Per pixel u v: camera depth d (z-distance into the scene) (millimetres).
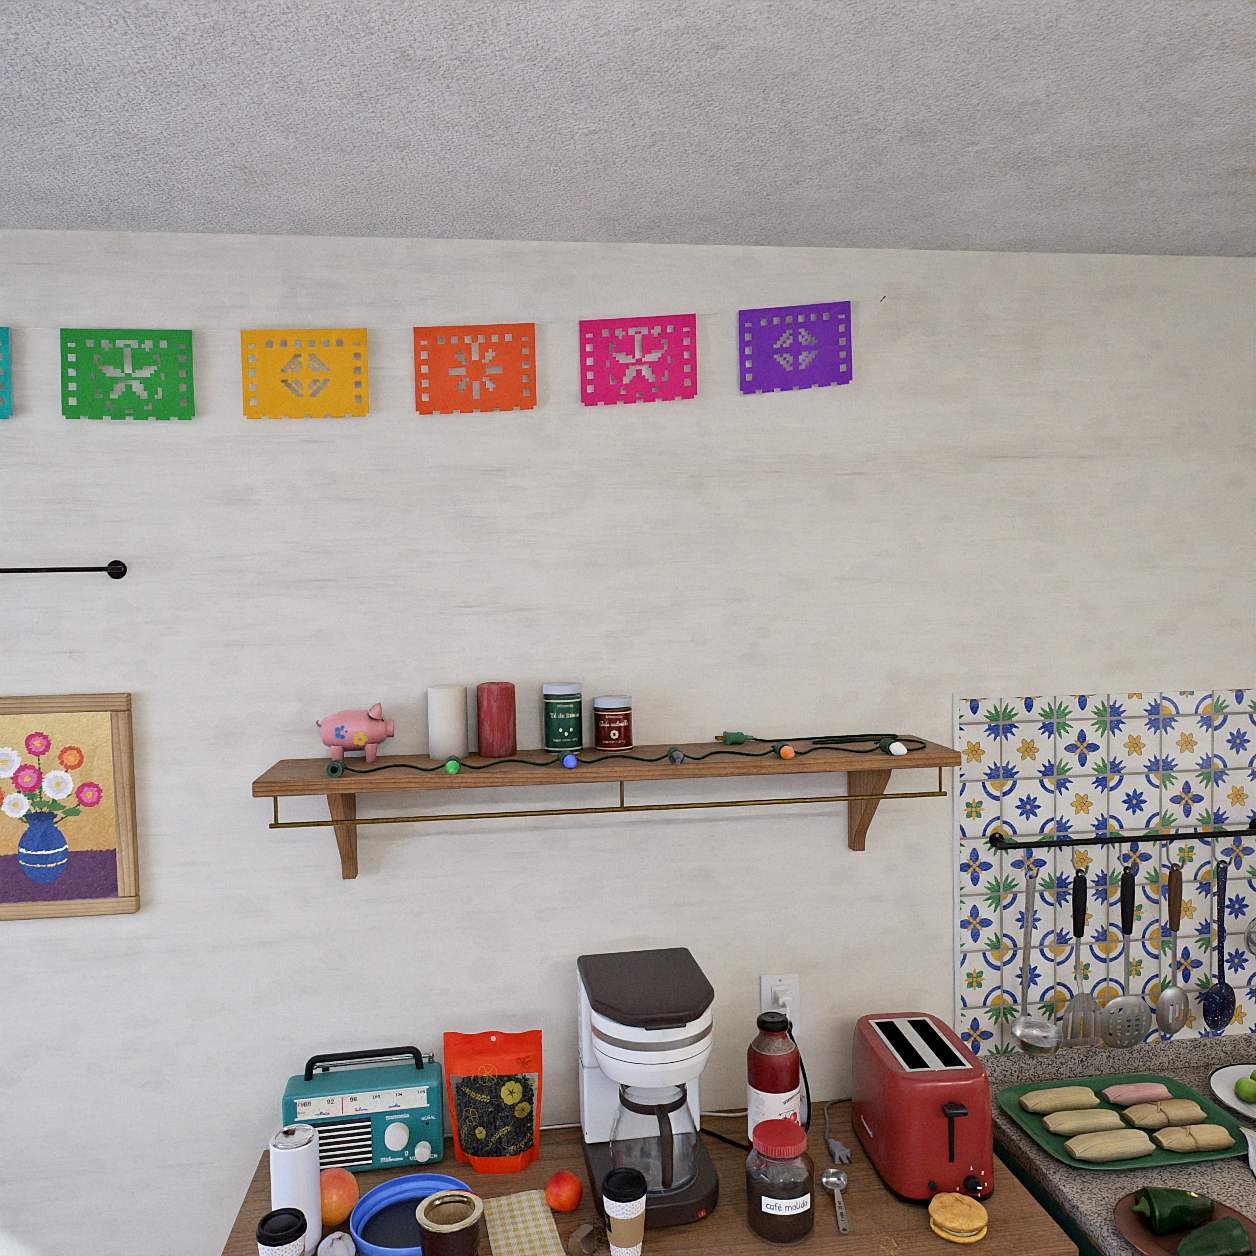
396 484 1678
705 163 1394
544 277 1694
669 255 1719
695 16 1034
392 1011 1714
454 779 1512
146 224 1579
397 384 1671
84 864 1625
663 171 1418
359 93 1179
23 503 1606
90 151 1317
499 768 1545
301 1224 1316
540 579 1715
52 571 1570
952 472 1799
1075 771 1849
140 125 1247
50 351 1601
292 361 1648
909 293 1775
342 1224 1487
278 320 1643
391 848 1702
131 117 1226
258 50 1081
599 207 1547
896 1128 1511
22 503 1605
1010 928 1847
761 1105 1558
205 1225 1690
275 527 1656
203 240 1623
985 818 1831
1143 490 1847
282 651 1666
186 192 1457
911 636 1803
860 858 1808
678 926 1771
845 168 1420
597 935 1754
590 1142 1611
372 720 1624
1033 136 1330
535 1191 1554
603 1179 1401
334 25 1037
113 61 1097
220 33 1047
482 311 1683
